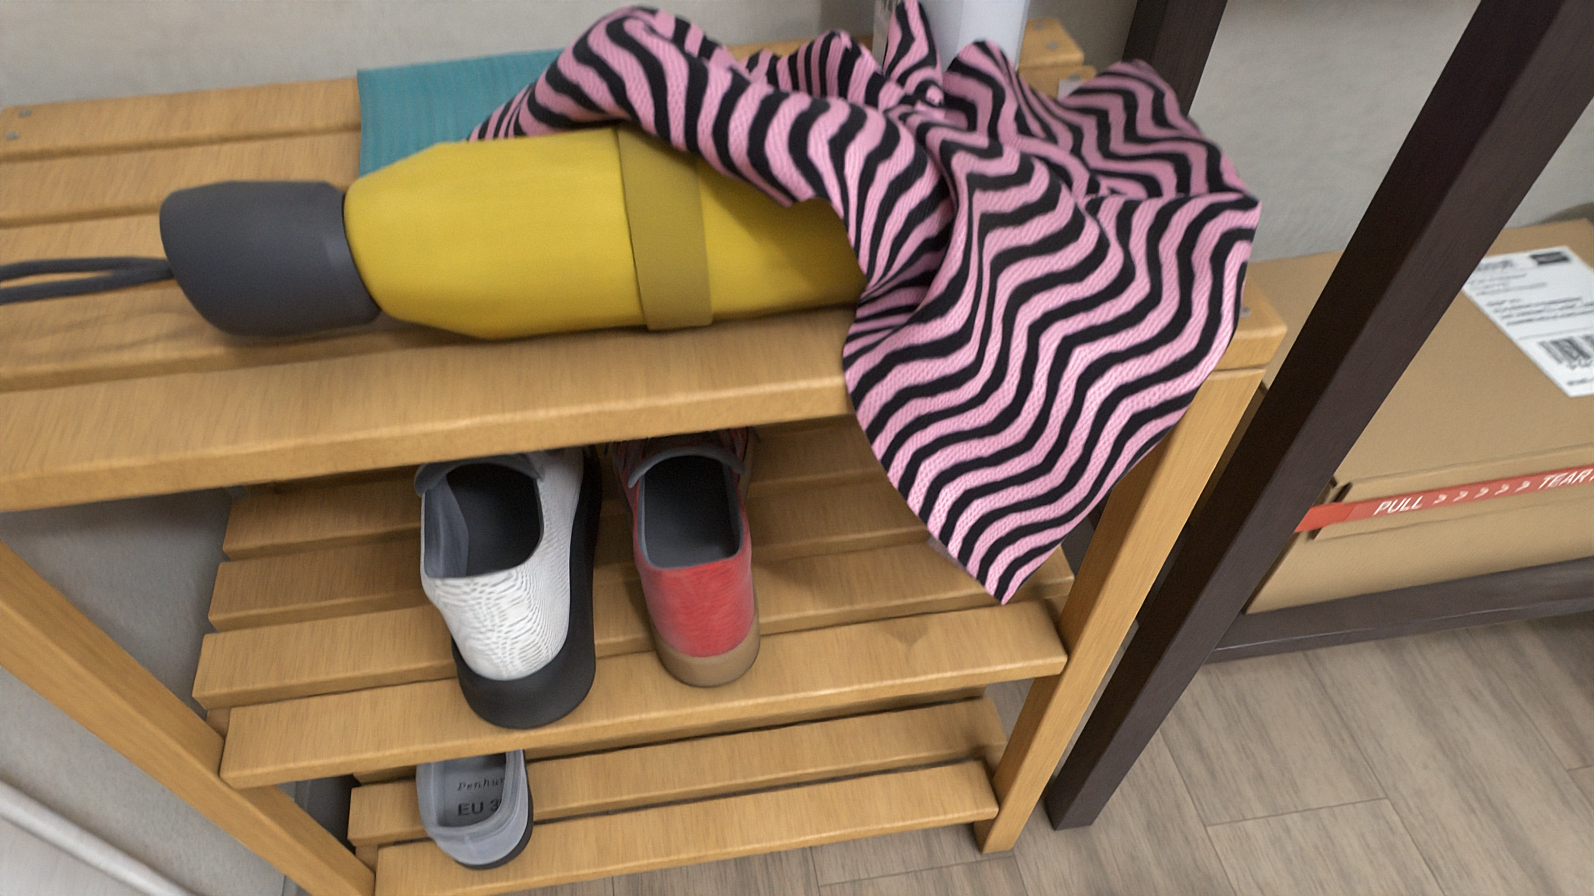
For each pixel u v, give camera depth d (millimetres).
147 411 298
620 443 492
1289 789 752
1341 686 806
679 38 293
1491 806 742
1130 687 560
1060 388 310
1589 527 527
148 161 382
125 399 302
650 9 287
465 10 419
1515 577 549
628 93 257
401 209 269
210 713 490
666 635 445
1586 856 718
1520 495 476
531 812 642
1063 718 542
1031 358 307
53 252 347
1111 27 469
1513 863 716
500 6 420
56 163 382
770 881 714
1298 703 797
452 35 427
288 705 472
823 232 282
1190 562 471
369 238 274
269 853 528
